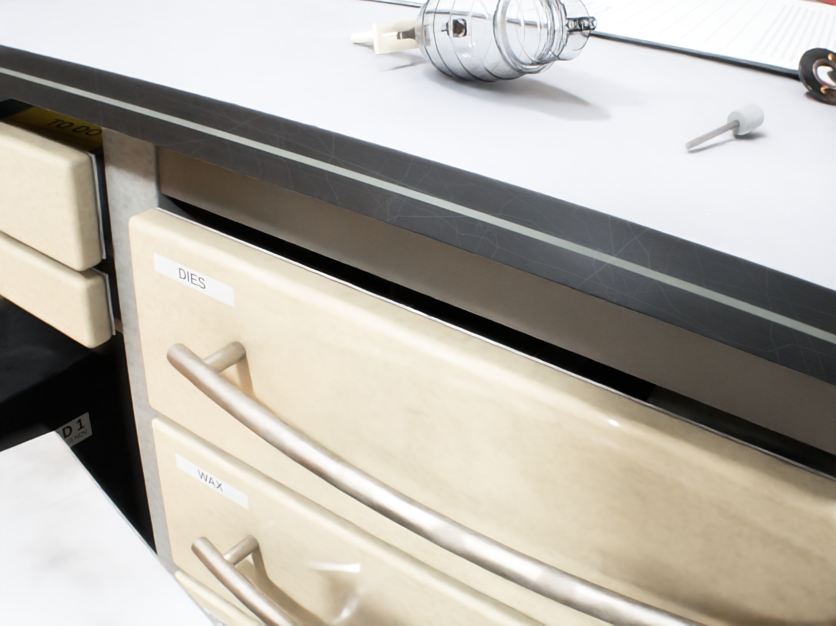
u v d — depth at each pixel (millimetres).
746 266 216
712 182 257
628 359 298
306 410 370
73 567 232
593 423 288
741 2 519
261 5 436
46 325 942
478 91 320
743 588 276
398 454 347
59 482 261
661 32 414
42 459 269
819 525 251
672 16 453
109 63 338
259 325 366
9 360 880
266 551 432
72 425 907
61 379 876
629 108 314
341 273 508
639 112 311
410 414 335
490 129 284
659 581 296
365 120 286
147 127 329
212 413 412
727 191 252
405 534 364
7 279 488
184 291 388
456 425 323
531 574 274
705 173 263
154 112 323
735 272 218
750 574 273
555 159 264
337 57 352
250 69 333
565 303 304
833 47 428
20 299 487
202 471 437
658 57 386
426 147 267
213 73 327
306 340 353
